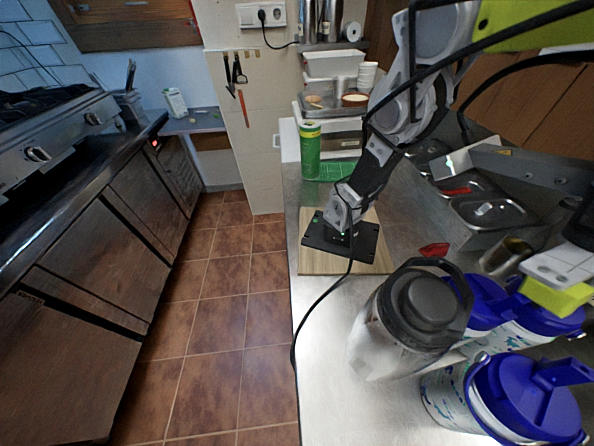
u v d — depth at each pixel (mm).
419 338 168
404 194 639
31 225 683
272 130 1350
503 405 183
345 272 453
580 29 122
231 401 1006
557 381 178
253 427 942
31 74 1299
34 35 1213
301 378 334
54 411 662
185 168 1814
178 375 1087
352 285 441
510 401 180
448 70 228
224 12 964
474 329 246
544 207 459
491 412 197
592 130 311
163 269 1272
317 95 926
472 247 477
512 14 139
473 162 227
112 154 1011
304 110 753
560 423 169
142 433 942
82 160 980
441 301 157
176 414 982
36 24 1182
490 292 246
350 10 1003
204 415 975
